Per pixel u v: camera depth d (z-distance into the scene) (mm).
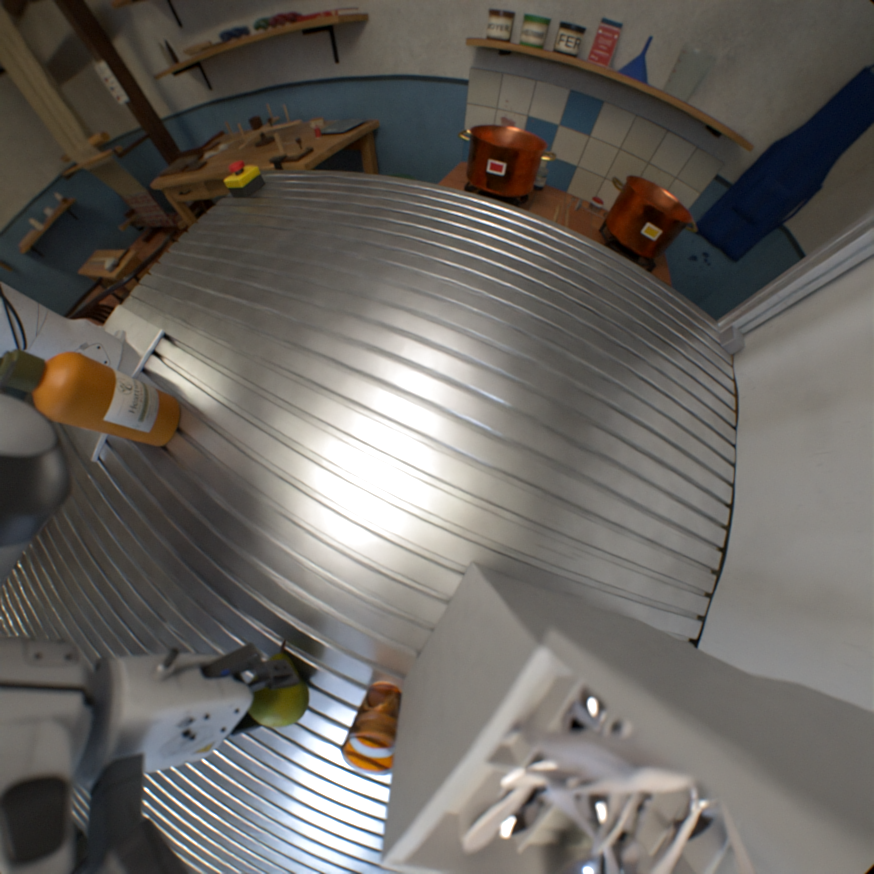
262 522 264
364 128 810
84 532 237
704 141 448
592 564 260
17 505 51
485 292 346
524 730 73
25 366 97
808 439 178
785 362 232
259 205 423
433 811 60
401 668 228
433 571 258
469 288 349
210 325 331
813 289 179
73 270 1291
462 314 334
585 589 252
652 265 719
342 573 255
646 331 344
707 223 689
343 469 283
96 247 1406
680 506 276
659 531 268
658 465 290
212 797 147
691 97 357
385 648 234
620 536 267
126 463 283
